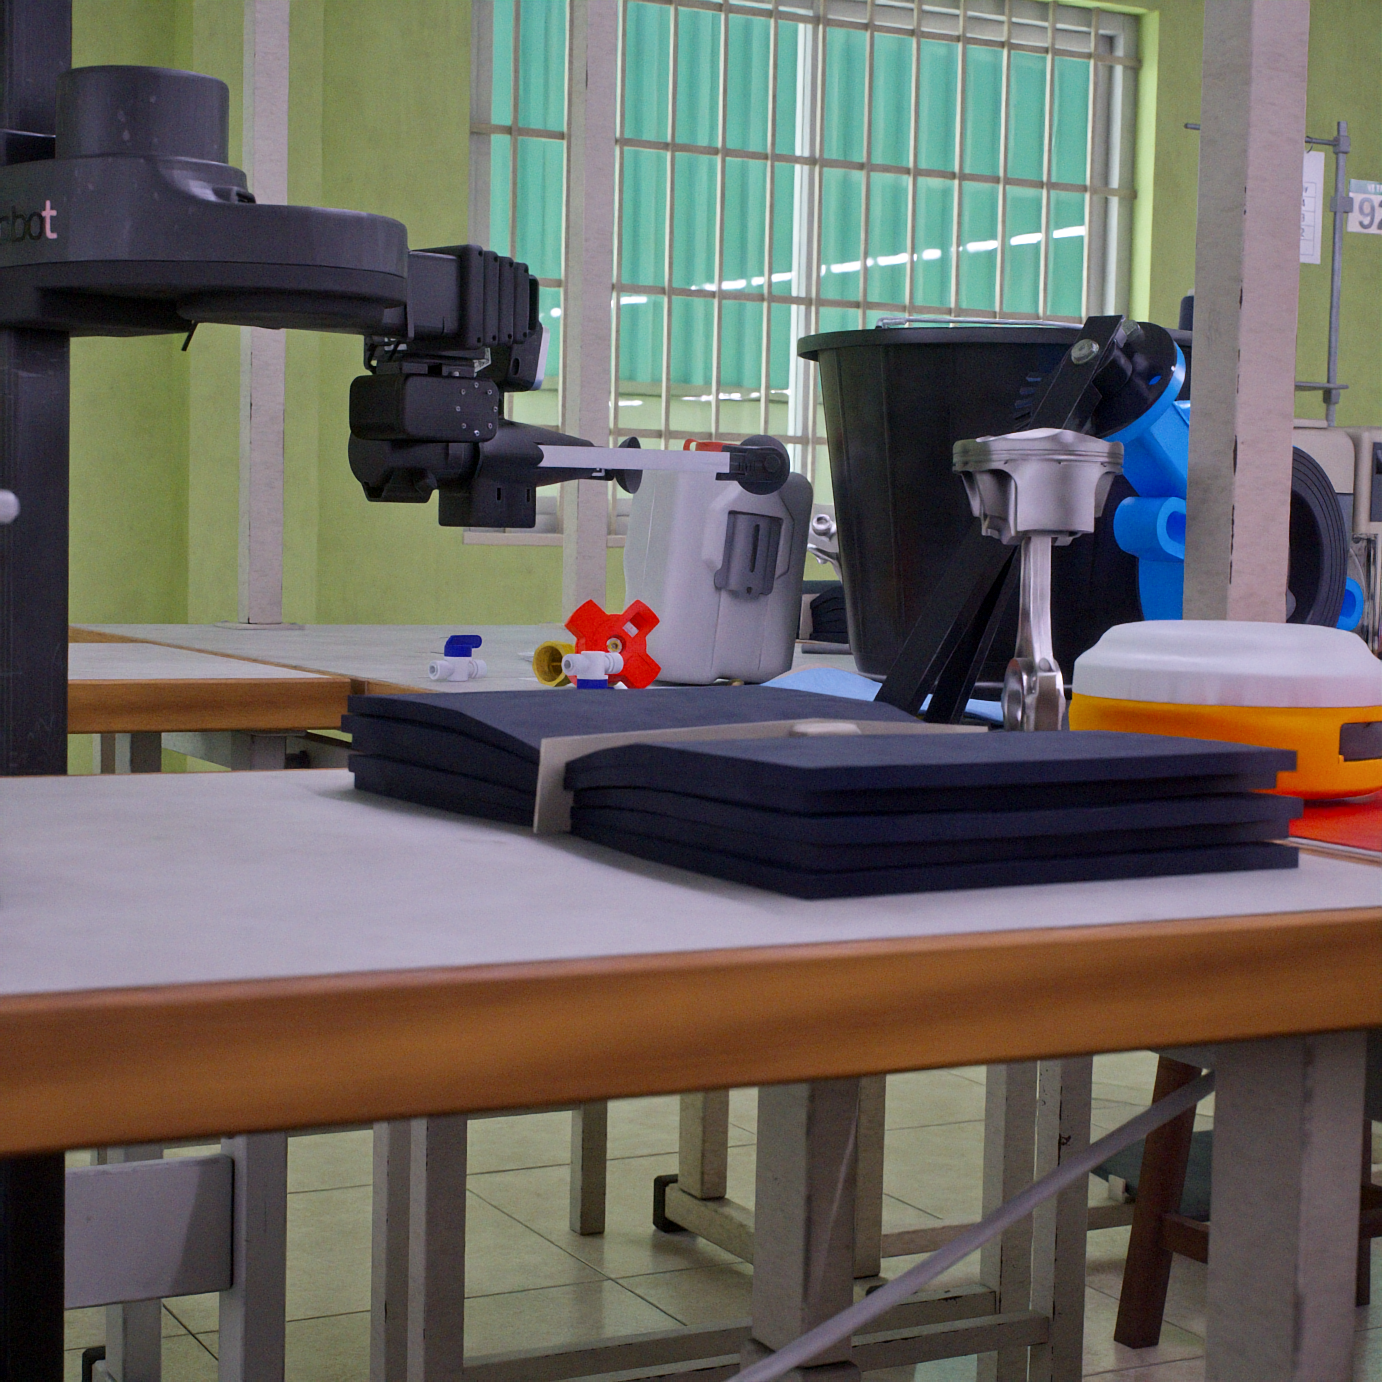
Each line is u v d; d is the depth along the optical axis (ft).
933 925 2.569
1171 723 3.784
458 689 6.068
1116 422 4.766
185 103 3.993
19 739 4.287
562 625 9.725
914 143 18.230
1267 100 4.319
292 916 2.533
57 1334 4.415
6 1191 4.333
